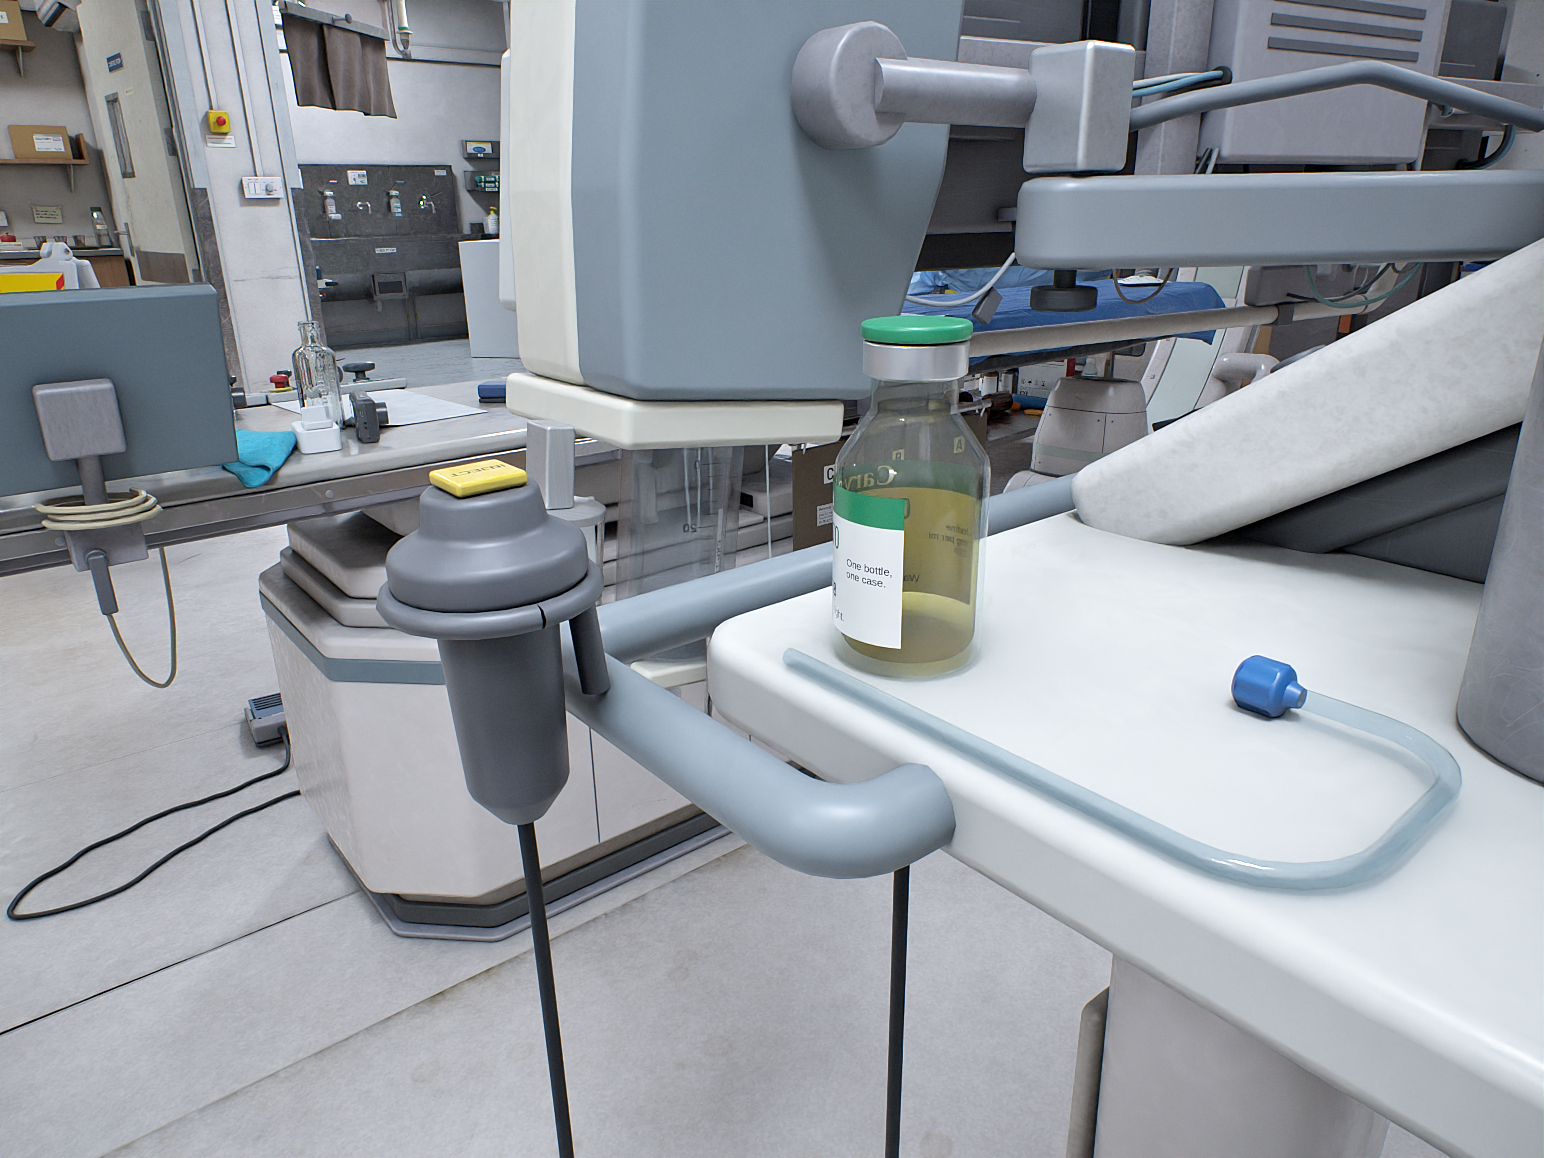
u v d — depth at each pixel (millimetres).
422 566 285
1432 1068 190
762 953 1598
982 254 1162
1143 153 1079
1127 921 238
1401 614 367
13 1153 1279
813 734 319
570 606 294
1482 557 390
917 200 541
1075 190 515
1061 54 505
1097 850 243
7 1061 1419
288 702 1747
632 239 443
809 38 464
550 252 496
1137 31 1145
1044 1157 1250
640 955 1599
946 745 284
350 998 1522
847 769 309
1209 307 2699
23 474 1053
